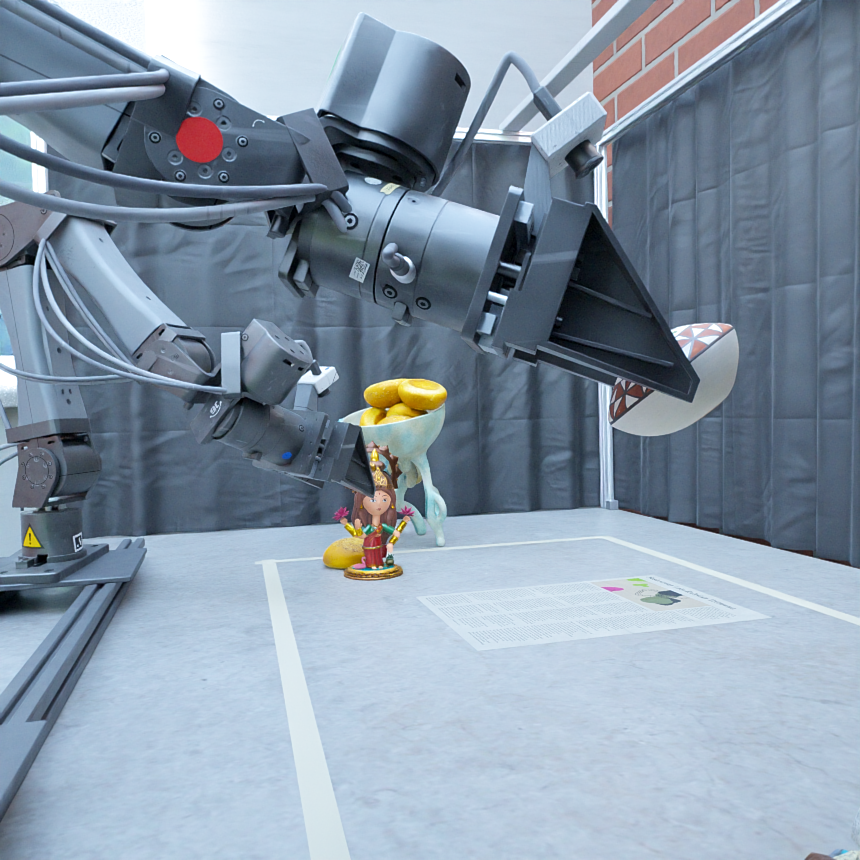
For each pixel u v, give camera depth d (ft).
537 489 5.220
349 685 2.012
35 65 1.150
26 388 2.953
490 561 3.552
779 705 1.807
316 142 1.271
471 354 5.073
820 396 3.408
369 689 1.979
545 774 1.501
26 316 2.944
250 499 4.770
